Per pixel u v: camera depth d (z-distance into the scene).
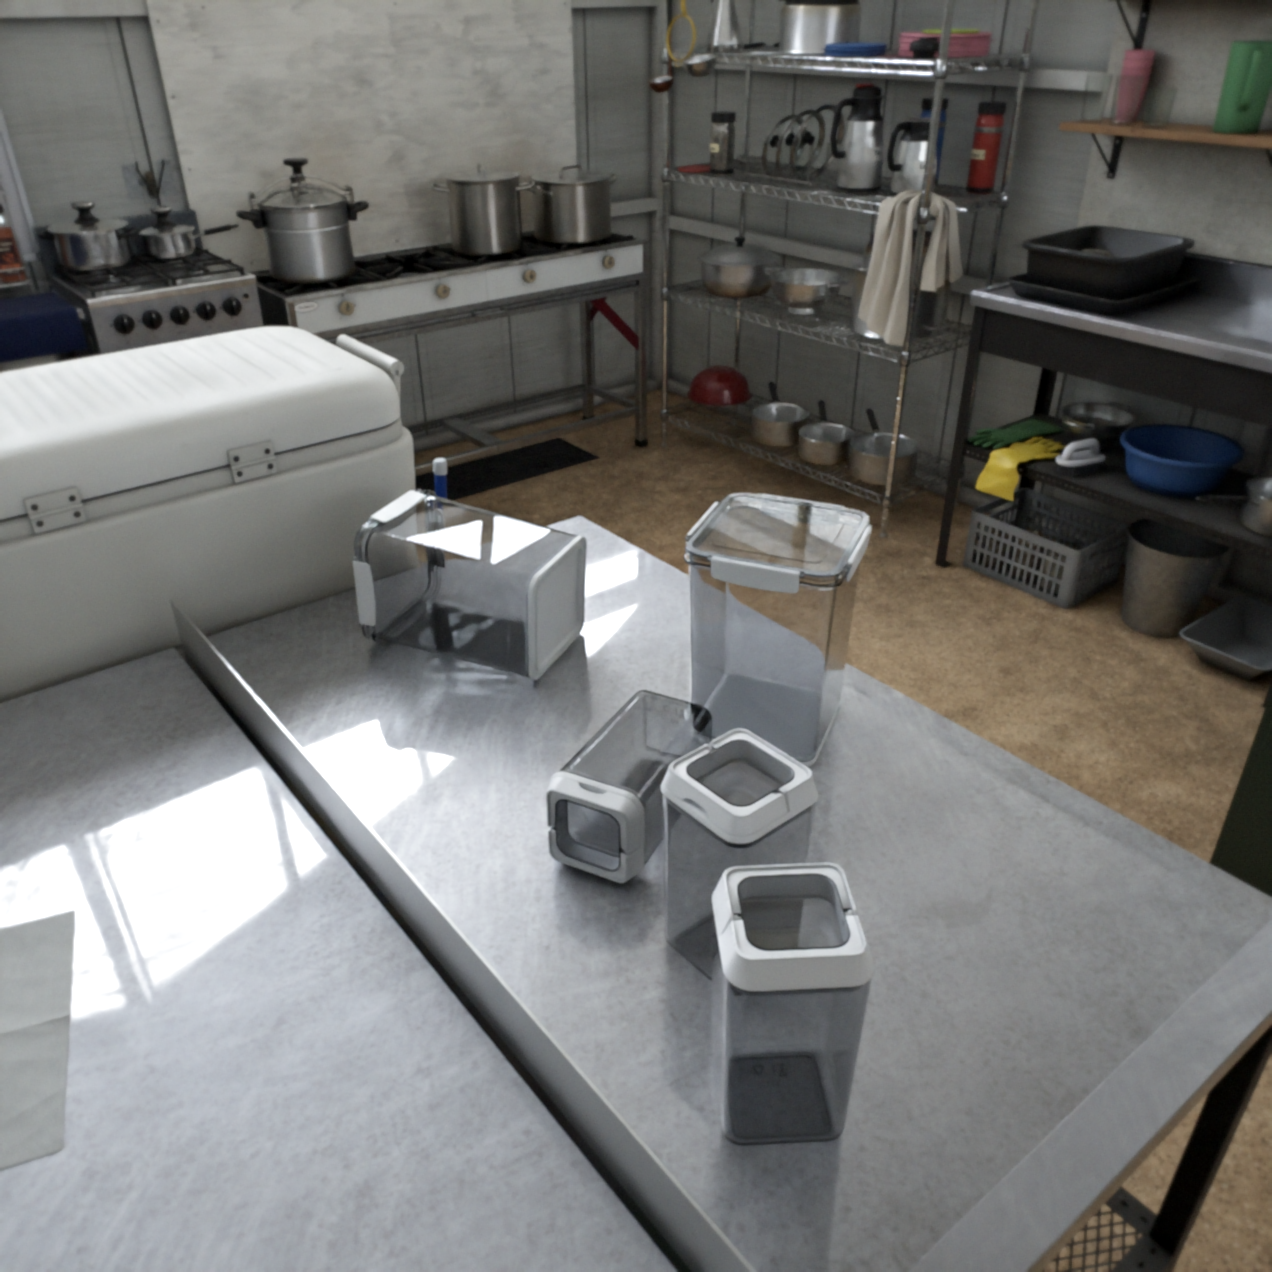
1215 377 2.709
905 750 1.262
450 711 1.340
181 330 3.281
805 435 4.080
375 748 1.276
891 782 1.212
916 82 3.685
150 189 3.541
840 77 3.920
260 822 1.163
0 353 3.005
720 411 4.550
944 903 1.051
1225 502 2.740
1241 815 2.079
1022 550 3.406
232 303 3.309
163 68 3.410
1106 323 2.870
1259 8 2.776
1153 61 3.015
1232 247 3.010
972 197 3.410
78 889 1.079
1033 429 3.457
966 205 3.688
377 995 0.961
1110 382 2.931
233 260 3.774
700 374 4.398
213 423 1.438
